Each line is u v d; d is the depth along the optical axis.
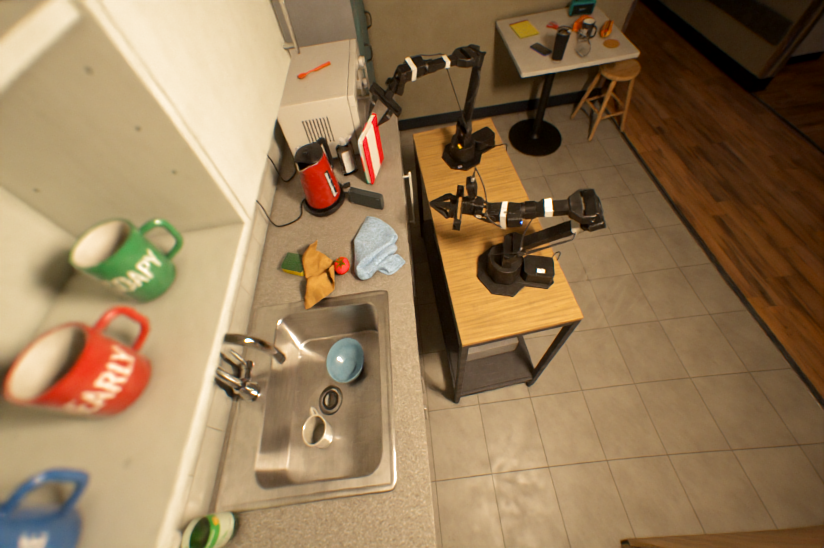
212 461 0.849
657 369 1.744
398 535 0.754
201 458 0.811
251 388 0.923
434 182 1.527
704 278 1.988
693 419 1.613
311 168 1.160
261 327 1.073
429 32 2.445
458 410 1.734
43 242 0.507
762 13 2.669
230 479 0.848
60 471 0.320
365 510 0.785
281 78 0.809
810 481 1.464
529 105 2.986
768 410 1.610
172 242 0.552
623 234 2.208
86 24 0.332
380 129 1.577
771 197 2.246
